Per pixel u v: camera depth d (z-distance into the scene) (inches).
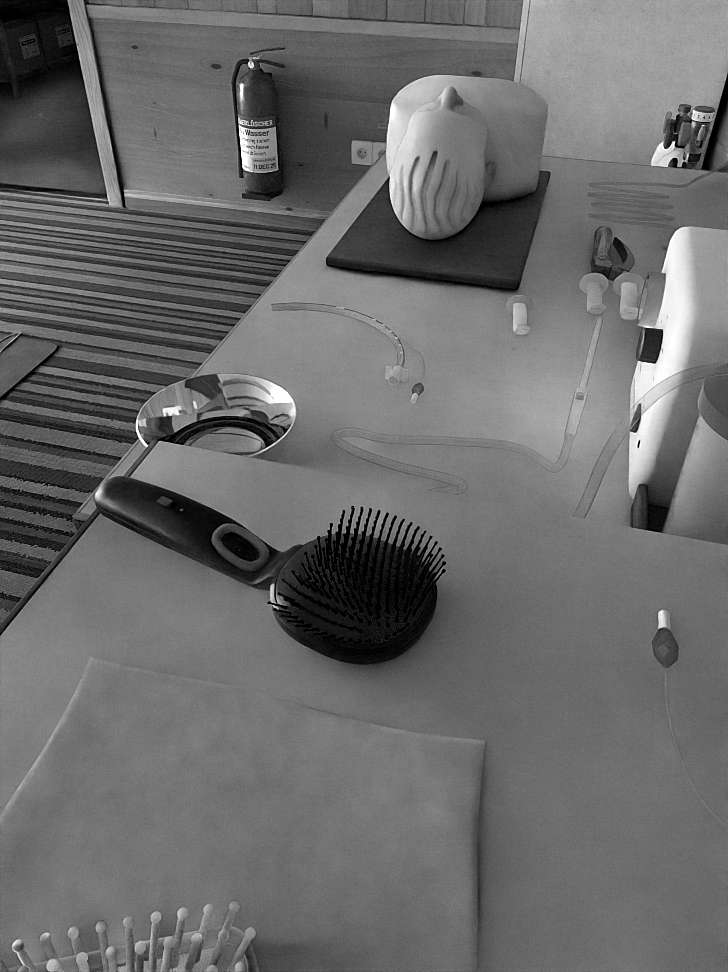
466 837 13.75
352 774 14.70
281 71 113.81
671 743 15.30
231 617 17.72
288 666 16.68
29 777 14.58
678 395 26.50
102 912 12.77
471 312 42.90
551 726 15.58
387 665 16.72
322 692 16.17
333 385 36.99
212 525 18.77
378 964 12.21
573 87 84.22
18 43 191.32
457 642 17.21
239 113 113.19
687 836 13.86
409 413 35.21
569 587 18.52
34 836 13.72
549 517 20.45
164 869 13.31
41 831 13.79
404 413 35.20
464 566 19.04
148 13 113.53
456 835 13.78
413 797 14.36
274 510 20.59
